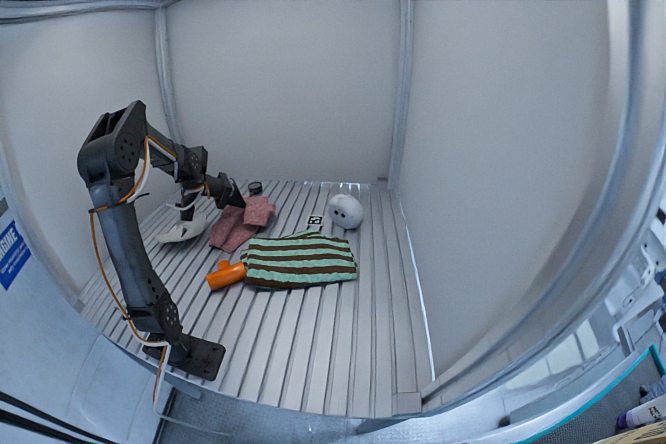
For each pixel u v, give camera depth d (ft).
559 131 0.389
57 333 1.010
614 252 0.166
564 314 0.263
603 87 0.188
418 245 1.780
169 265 1.768
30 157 0.673
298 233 2.084
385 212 2.445
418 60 1.714
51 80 0.648
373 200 2.650
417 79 1.806
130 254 0.804
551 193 0.446
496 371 0.428
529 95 0.488
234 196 2.068
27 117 0.511
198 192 1.769
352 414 0.924
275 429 2.694
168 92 2.319
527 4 0.320
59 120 0.938
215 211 2.490
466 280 0.930
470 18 0.715
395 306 1.493
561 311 0.273
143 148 0.967
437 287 1.280
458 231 1.069
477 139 0.872
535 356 0.370
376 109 2.415
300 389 1.041
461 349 0.851
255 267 1.607
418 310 1.453
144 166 0.871
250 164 2.994
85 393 1.051
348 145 2.712
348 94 2.351
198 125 2.700
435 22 1.164
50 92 0.698
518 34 0.441
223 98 2.470
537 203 0.508
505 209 0.677
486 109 0.768
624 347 0.650
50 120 0.821
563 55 0.284
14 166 0.486
